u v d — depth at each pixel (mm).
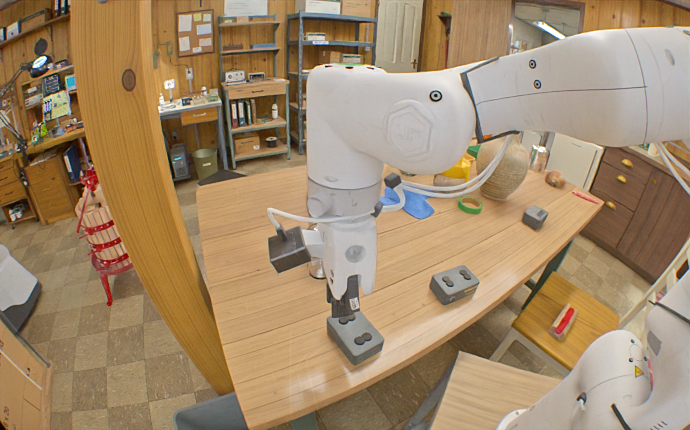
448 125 165
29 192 1545
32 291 948
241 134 2779
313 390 372
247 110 2583
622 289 1399
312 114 232
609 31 113
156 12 1968
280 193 886
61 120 1751
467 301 538
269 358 414
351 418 896
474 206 875
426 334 471
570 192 1022
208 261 599
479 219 809
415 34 3528
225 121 2855
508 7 2376
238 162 2898
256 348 428
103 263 1120
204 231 693
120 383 823
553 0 1929
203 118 2123
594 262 1679
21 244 1360
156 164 404
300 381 384
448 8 3151
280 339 449
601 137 145
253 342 437
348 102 204
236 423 767
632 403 139
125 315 1148
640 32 96
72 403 630
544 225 792
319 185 259
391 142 188
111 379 822
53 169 1537
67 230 1646
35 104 1403
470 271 567
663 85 89
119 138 351
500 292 556
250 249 649
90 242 1066
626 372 174
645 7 1136
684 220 1075
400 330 480
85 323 1022
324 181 254
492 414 404
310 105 231
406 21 3367
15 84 1323
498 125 250
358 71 208
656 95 94
